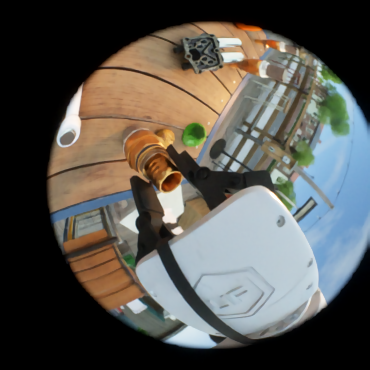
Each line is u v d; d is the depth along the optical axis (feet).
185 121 0.591
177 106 0.464
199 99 0.532
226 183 0.225
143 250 0.186
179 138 0.659
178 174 0.283
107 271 0.501
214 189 0.205
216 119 0.797
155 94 0.314
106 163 0.333
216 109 0.704
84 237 0.521
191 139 0.670
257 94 4.723
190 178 0.242
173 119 0.514
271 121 5.317
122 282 0.543
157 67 0.188
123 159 0.435
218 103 0.665
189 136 0.648
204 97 0.537
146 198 0.244
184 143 0.717
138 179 0.261
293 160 4.703
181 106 0.482
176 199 2.072
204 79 0.412
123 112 0.259
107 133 0.254
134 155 0.239
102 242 0.745
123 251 4.150
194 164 0.257
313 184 4.259
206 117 0.699
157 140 0.290
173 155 0.246
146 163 0.249
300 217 4.054
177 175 0.290
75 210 0.184
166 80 0.288
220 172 0.237
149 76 0.227
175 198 2.015
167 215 1.850
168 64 0.205
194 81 0.389
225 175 0.233
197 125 0.644
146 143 0.249
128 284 0.593
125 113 0.271
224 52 0.199
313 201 3.473
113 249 0.864
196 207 7.277
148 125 0.419
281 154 5.013
